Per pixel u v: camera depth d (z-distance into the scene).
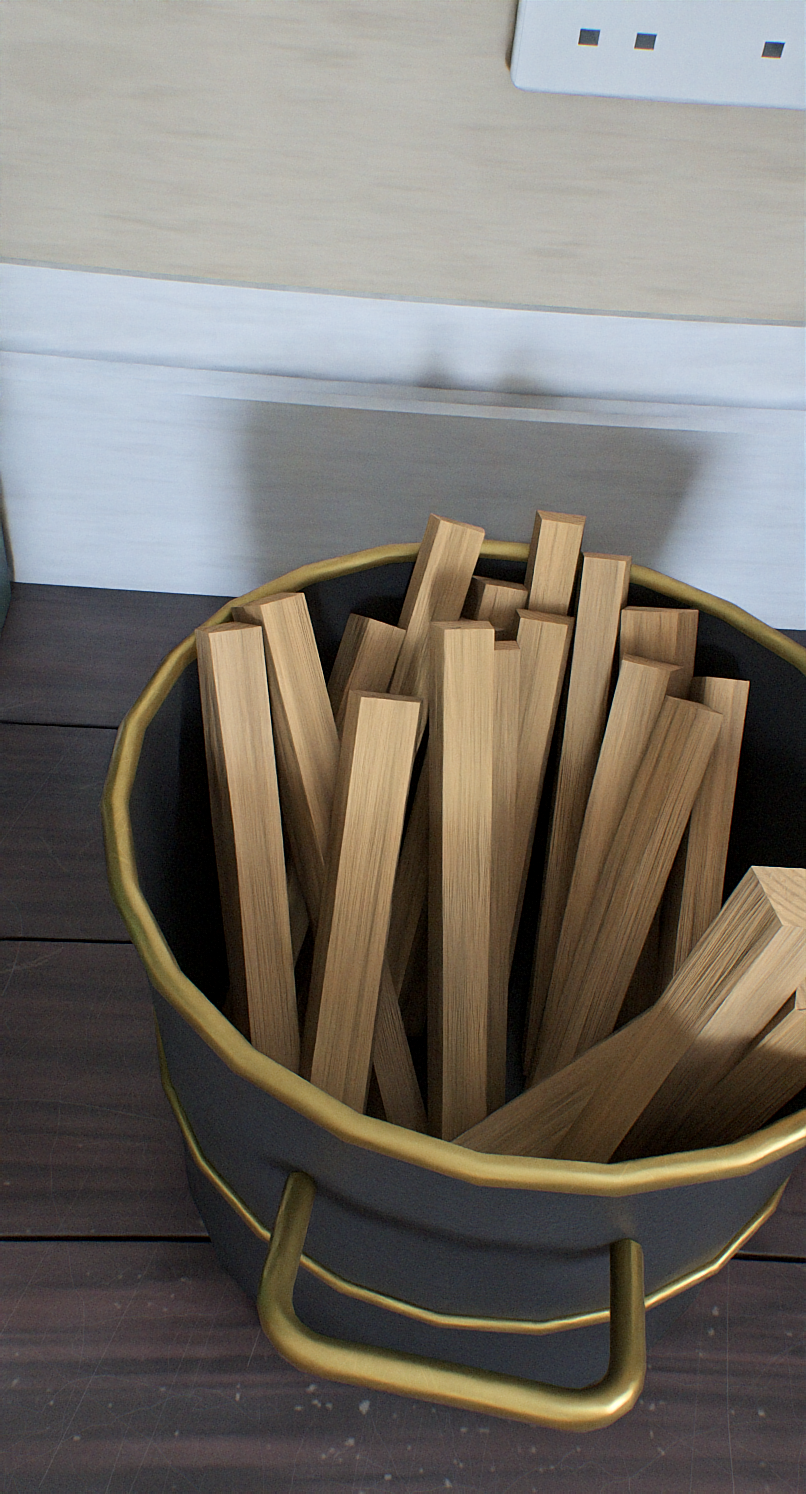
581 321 0.676
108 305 0.664
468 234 0.653
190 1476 0.462
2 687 0.704
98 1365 0.483
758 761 0.517
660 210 0.648
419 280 0.668
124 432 0.698
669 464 0.716
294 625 0.467
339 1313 0.453
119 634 0.740
